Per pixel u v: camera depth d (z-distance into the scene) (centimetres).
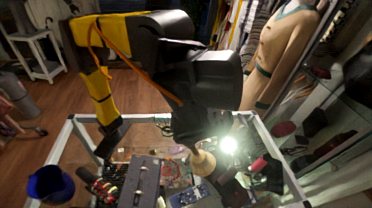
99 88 37.3
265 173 45.0
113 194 54.3
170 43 15.9
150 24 15.2
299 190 46.8
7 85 124.5
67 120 61.7
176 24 16.5
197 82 17.3
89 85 36.5
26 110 149.0
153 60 16.1
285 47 63.9
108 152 52.2
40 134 139.8
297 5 59.0
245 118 79.1
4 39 233.4
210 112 26.4
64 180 32.9
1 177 105.6
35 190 32.8
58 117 166.2
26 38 159.8
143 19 15.3
